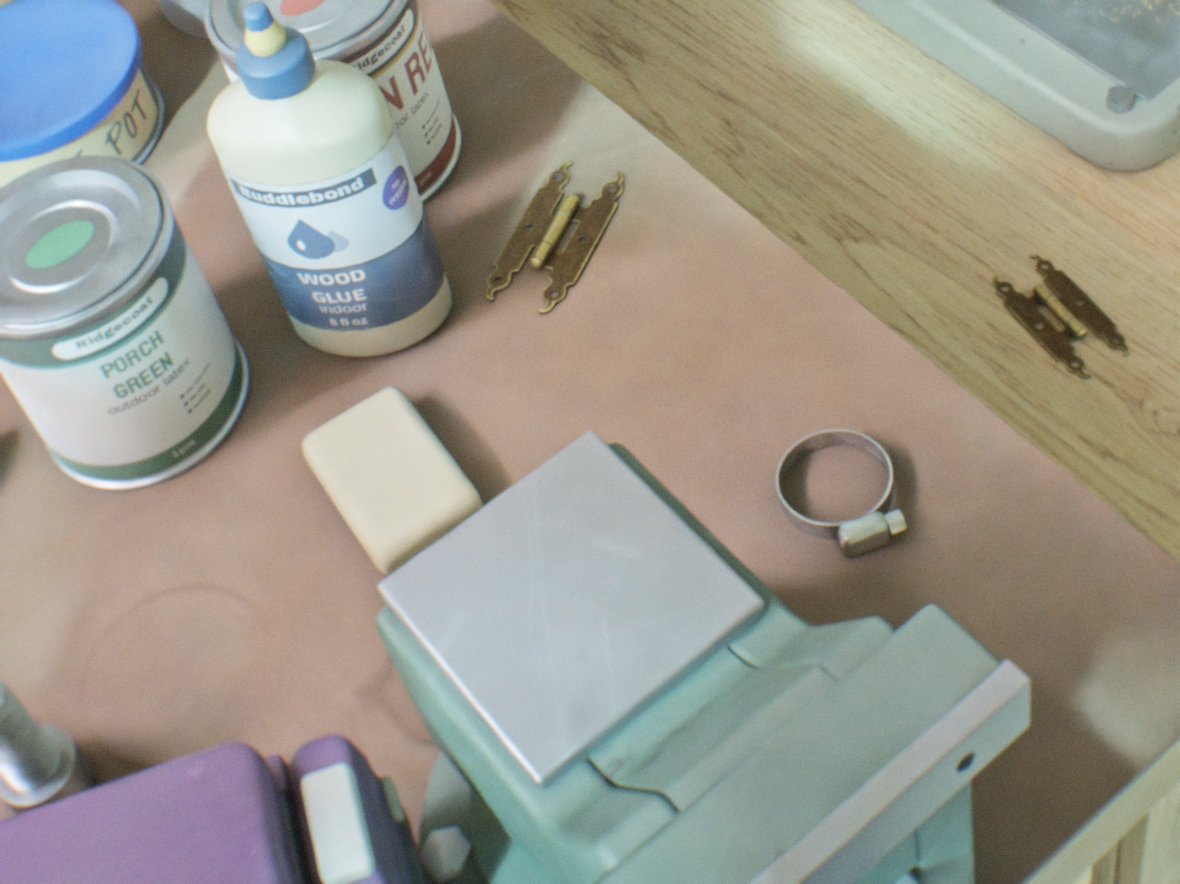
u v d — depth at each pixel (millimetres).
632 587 520
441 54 874
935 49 1069
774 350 722
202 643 664
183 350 694
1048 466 666
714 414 705
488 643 513
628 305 749
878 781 419
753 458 688
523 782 488
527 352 739
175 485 716
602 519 537
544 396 722
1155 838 1000
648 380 721
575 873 471
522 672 505
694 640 505
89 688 656
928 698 433
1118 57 1005
